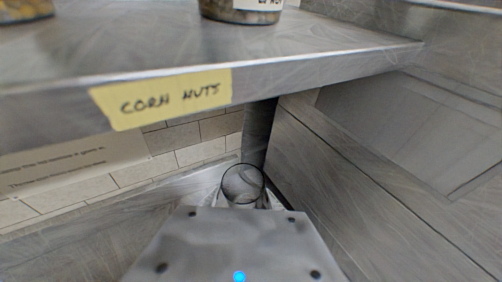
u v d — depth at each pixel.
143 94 0.091
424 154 0.246
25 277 0.425
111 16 0.157
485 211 0.215
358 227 0.382
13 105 0.070
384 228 0.332
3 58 0.082
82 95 0.080
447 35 0.199
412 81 0.234
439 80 0.210
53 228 0.426
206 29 0.156
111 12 0.168
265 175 0.711
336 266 0.106
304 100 0.404
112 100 0.086
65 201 0.429
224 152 0.614
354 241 0.403
